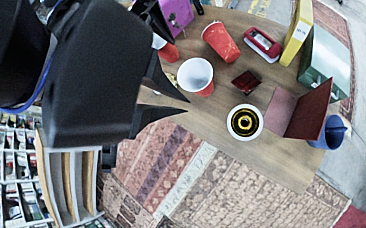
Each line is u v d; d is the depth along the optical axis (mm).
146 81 123
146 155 1298
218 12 389
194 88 360
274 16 978
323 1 631
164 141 1243
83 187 1334
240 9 1126
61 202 982
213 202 1003
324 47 173
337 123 170
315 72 196
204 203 1029
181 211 1090
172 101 405
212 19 394
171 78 392
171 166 1186
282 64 295
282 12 940
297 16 147
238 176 968
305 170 243
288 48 226
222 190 995
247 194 915
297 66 281
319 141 190
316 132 139
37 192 923
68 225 807
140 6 139
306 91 267
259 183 896
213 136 349
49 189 701
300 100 256
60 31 100
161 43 382
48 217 712
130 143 1392
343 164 564
